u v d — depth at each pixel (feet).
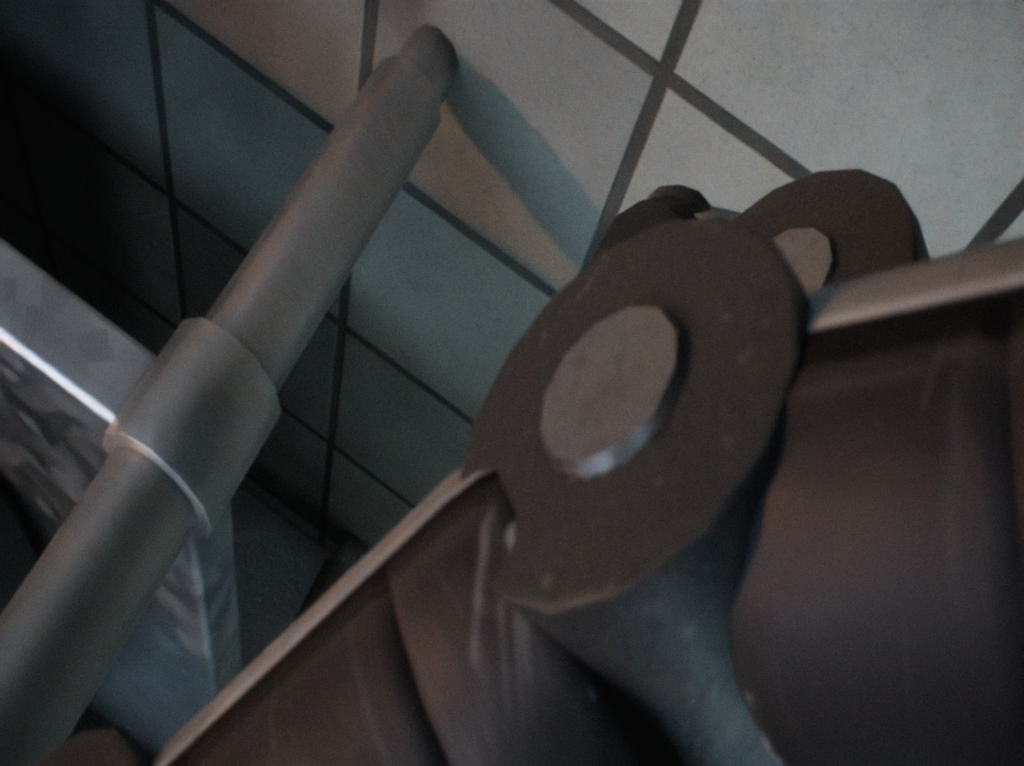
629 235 0.281
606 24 1.417
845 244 0.219
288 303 1.291
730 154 1.452
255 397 1.226
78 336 1.219
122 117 2.203
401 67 1.504
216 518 1.201
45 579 1.067
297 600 3.134
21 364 1.214
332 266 1.354
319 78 1.795
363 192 1.403
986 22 1.156
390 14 1.611
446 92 1.600
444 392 2.258
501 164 1.702
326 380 2.502
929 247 1.384
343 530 3.058
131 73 2.079
